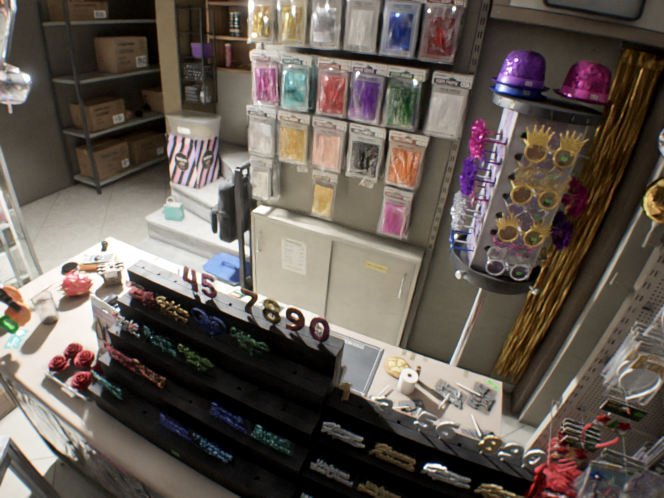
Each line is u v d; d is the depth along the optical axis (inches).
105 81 160.70
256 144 69.48
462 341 61.73
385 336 78.37
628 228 49.98
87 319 45.28
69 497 52.89
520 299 69.24
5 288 42.58
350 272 74.74
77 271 53.61
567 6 41.70
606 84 36.71
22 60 123.69
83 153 151.70
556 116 37.03
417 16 49.23
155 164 187.50
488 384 40.99
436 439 25.67
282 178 76.51
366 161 61.90
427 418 24.74
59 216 134.39
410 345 85.84
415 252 68.42
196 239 106.23
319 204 69.42
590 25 42.69
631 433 48.67
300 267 78.95
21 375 36.44
